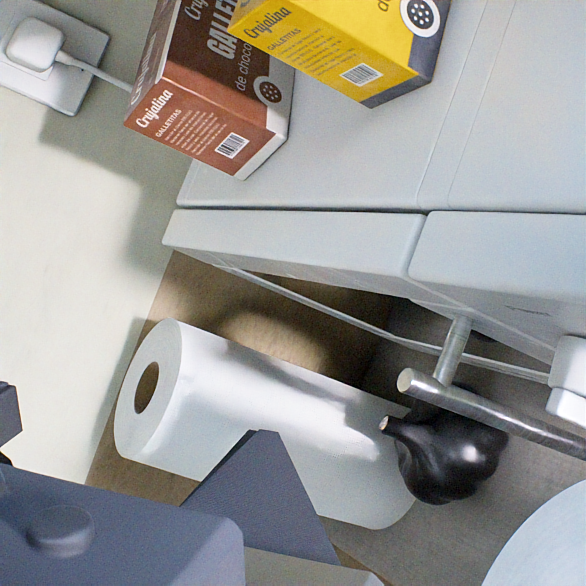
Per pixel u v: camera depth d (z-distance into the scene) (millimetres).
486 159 337
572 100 303
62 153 693
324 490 673
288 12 368
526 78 332
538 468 604
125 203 721
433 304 415
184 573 71
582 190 283
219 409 619
